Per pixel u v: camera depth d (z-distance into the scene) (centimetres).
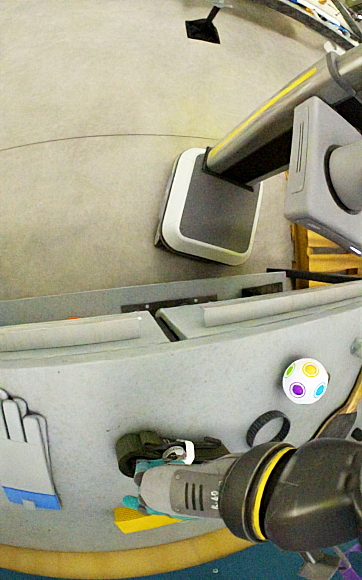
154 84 103.3
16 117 85.7
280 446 11.3
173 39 99.9
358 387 40.1
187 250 100.4
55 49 81.9
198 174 92.6
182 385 29.9
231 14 105.0
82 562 27.3
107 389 27.2
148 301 100.5
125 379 27.7
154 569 28.1
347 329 38.2
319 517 5.7
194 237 95.5
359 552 19.4
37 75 83.3
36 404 24.8
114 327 32.9
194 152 92.3
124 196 109.0
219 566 27.6
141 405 28.7
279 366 34.1
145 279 117.1
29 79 82.4
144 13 90.1
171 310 49.4
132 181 109.0
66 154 97.9
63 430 26.1
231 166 83.3
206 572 26.3
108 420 27.7
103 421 27.5
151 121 106.7
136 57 97.1
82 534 28.9
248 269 132.1
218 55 109.3
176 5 93.5
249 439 33.6
